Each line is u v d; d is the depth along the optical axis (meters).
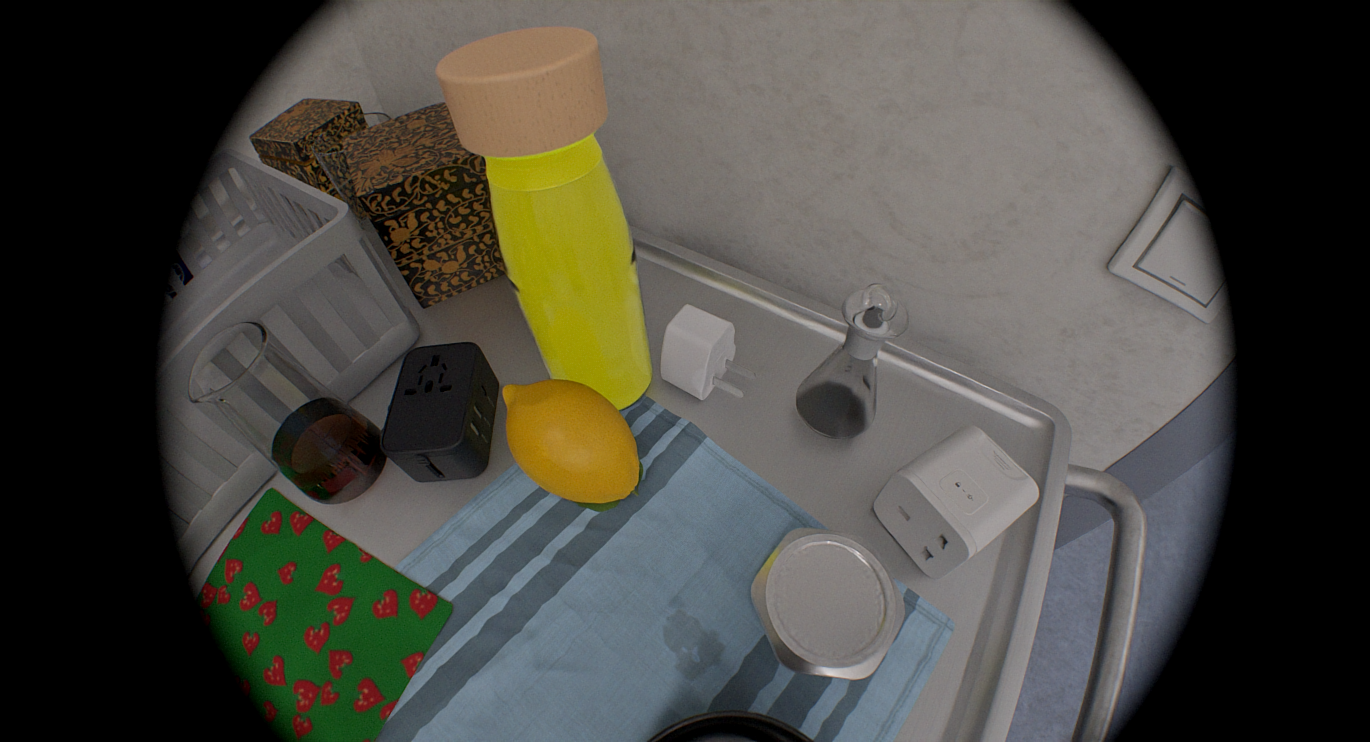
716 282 0.370
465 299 0.362
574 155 0.178
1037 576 0.230
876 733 0.202
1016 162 0.265
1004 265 0.316
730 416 0.301
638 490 0.269
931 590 0.240
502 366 0.324
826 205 0.361
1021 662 0.207
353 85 0.537
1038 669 0.994
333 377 0.286
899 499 0.236
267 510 0.258
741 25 0.294
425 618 0.227
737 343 0.337
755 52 0.303
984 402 0.307
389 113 0.585
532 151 0.161
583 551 0.251
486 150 0.161
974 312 0.356
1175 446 0.323
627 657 0.221
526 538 0.255
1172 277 0.242
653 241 0.383
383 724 0.197
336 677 0.208
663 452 0.279
